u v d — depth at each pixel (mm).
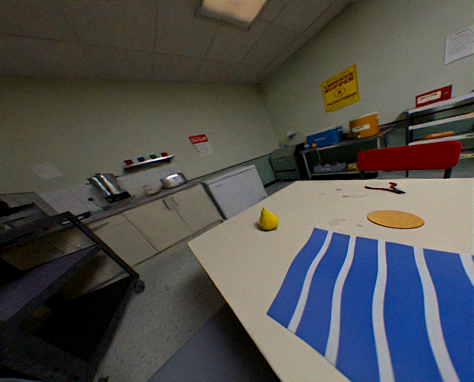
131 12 1050
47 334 845
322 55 1922
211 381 340
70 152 1475
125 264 1129
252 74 2385
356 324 201
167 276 1258
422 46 1385
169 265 1404
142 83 1775
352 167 2074
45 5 886
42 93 1350
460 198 377
